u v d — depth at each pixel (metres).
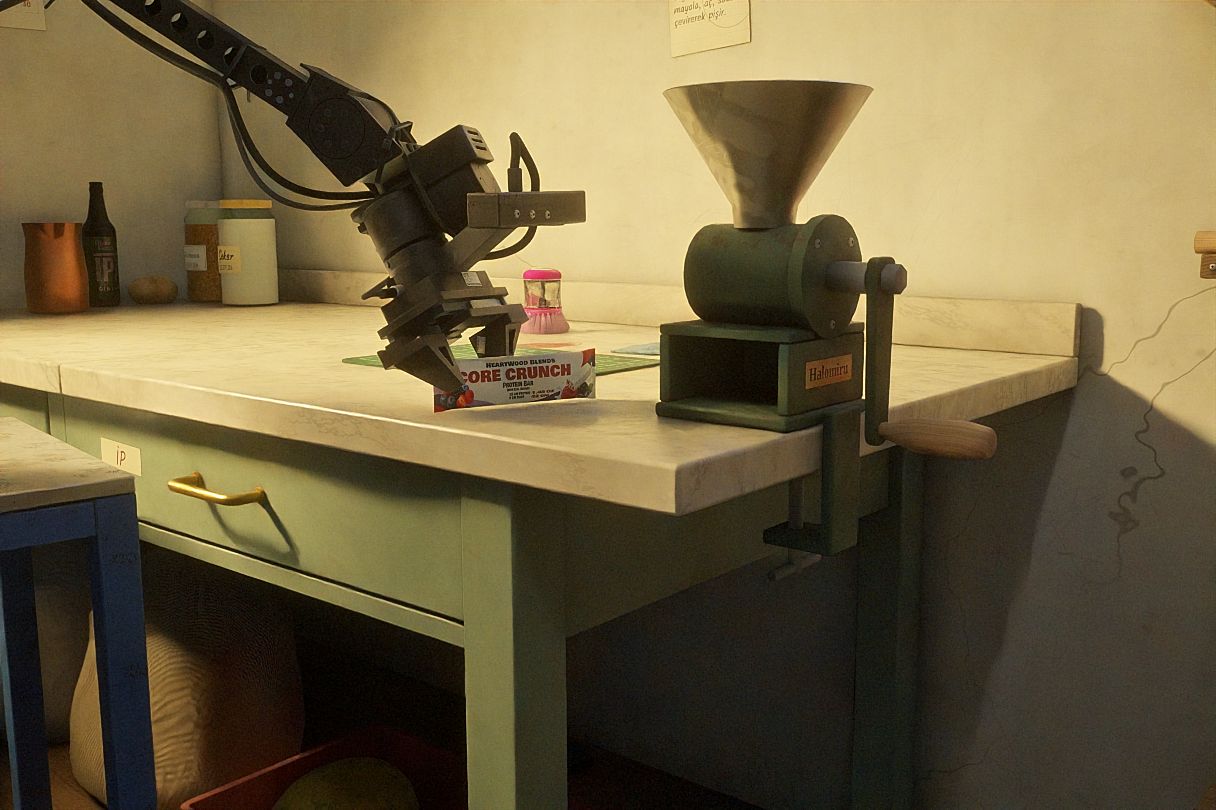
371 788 1.399
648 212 1.698
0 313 1.983
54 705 1.811
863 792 1.491
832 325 0.893
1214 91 1.209
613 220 1.741
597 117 1.737
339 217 2.155
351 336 1.577
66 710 1.819
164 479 1.231
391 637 2.210
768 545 1.214
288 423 1.026
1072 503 1.355
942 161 1.405
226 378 1.171
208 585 1.623
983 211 1.380
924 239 1.432
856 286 0.868
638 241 1.716
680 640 1.758
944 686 1.488
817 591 1.592
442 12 1.918
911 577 1.442
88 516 1.057
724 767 1.733
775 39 1.530
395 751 1.589
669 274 1.687
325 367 1.254
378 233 0.962
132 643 1.095
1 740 1.855
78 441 1.346
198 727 1.564
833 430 0.883
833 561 1.570
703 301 0.929
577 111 1.760
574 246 1.797
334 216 2.164
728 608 1.693
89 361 1.315
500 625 0.912
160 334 1.615
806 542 0.909
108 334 1.618
